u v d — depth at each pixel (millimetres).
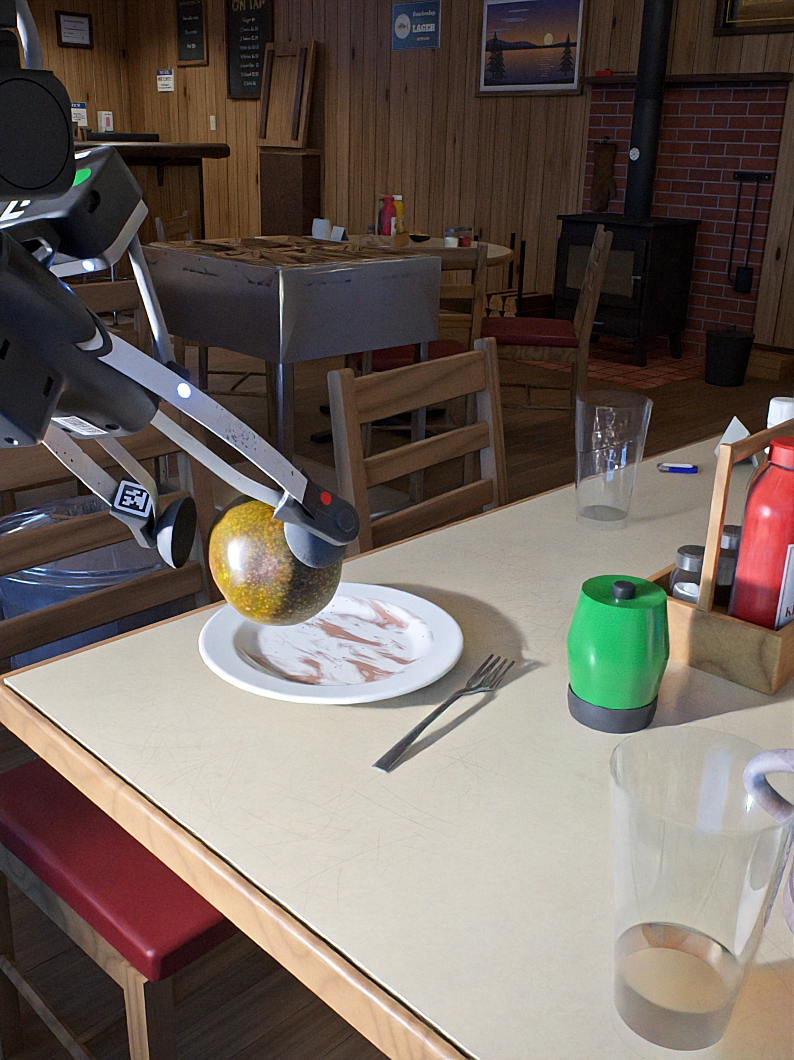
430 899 620
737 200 5838
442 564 1105
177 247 3003
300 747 770
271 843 665
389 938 589
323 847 662
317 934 595
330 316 2648
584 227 5858
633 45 6102
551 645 934
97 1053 1427
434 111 7279
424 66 7249
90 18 9375
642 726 802
